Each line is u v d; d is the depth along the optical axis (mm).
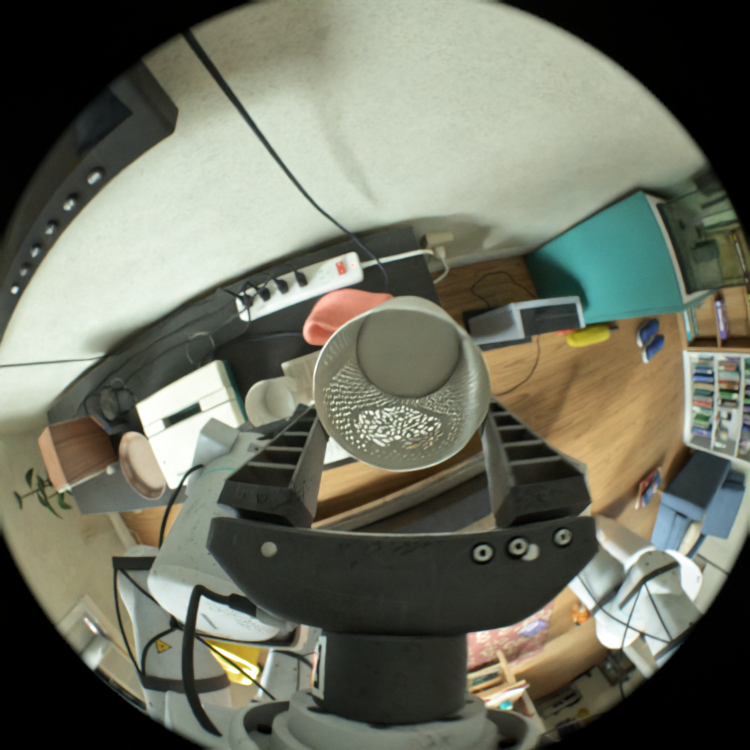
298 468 109
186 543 121
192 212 261
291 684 336
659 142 131
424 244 661
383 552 73
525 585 56
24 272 61
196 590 73
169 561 105
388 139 255
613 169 299
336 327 475
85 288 242
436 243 637
